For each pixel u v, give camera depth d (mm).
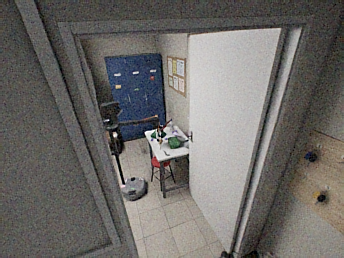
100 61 3411
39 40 442
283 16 660
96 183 701
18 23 427
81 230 816
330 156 909
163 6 514
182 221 2126
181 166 3047
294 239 1258
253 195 1248
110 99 3809
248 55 977
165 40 2980
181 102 2863
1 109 496
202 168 1899
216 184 1677
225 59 1163
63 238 801
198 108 1678
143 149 3595
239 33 1003
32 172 610
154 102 3657
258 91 967
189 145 2106
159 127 2164
